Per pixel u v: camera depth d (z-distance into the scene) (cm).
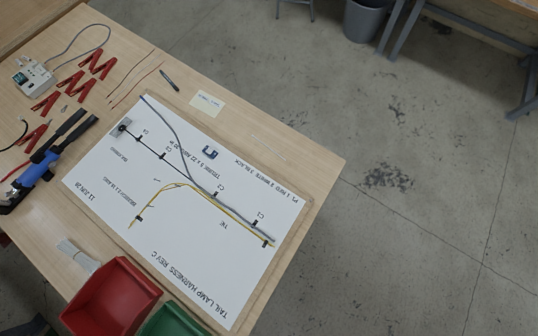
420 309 140.4
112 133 87.7
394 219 162.6
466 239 157.2
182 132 91.8
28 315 135.1
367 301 142.1
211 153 86.9
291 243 77.2
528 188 171.8
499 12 204.8
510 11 199.4
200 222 78.3
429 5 226.9
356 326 136.7
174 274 71.7
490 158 181.5
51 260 73.3
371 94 204.5
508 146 185.8
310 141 92.3
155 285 70.9
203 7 246.4
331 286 145.4
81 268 72.6
